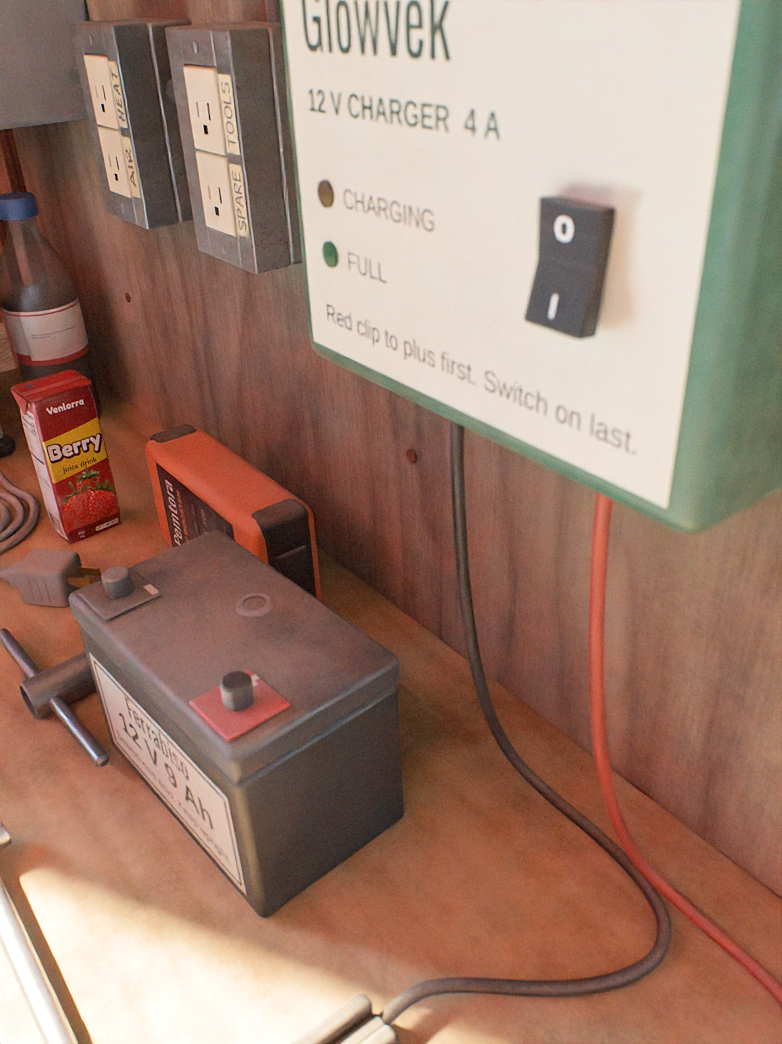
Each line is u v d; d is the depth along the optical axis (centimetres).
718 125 20.0
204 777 38.4
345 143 31.1
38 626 59.6
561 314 24.5
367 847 43.6
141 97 54.8
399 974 38.1
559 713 49.4
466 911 40.5
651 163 21.7
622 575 41.5
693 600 38.5
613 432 25.7
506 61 24.1
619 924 39.6
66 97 67.3
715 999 36.6
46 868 43.3
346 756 39.7
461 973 38.0
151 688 39.2
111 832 45.0
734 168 20.2
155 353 79.7
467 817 44.9
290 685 38.1
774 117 19.5
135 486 75.4
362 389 54.0
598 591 33.8
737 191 20.3
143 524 70.1
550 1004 36.7
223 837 39.7
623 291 23.7
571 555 43.9
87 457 65.9
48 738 50.8
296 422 62.5
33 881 42.7
